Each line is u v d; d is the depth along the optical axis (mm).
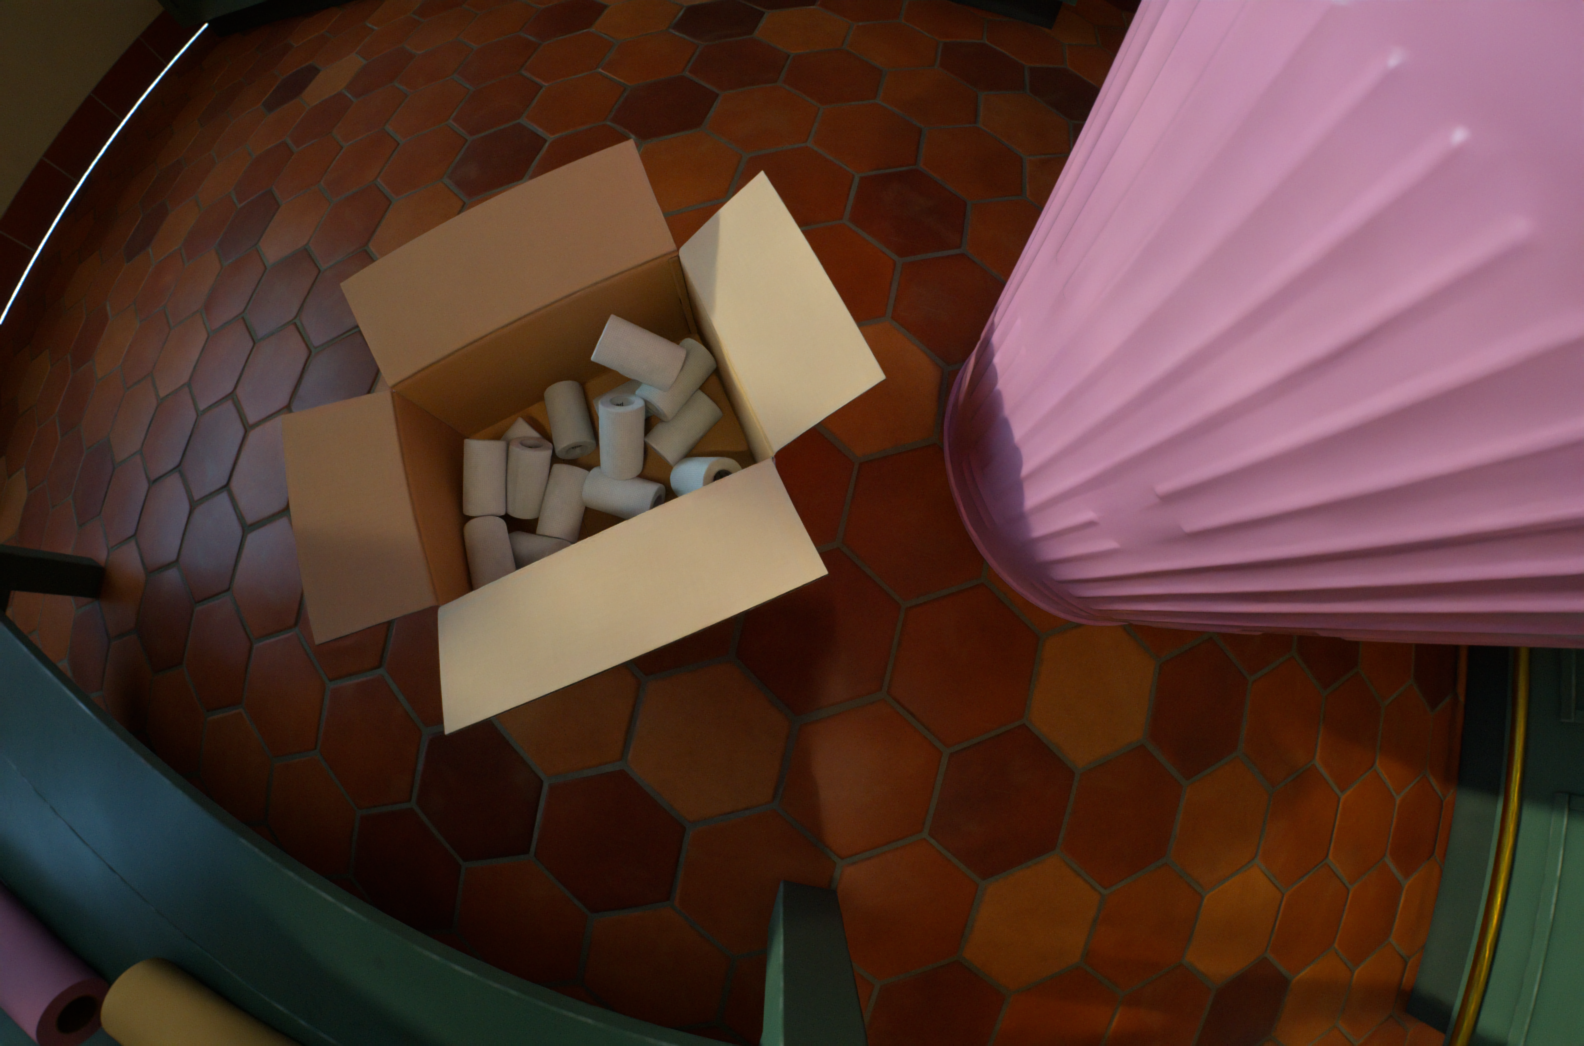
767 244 393
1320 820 480
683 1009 449
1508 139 50
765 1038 290
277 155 689
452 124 681
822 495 559
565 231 412
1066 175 261
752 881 481
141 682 495
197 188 686
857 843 490
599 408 477
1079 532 348
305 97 725
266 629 519
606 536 390
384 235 633
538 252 413
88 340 616
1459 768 483
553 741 506
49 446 570
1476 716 479
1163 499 243
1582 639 90
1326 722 507
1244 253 139
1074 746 509
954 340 597
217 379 589
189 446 568
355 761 492
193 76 795
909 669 525
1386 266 92
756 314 403
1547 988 238
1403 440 110
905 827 493
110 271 652
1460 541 106
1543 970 251
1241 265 142
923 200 639
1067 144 674
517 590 376
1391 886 453
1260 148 115
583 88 688
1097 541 333
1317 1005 422
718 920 472
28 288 661
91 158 738
